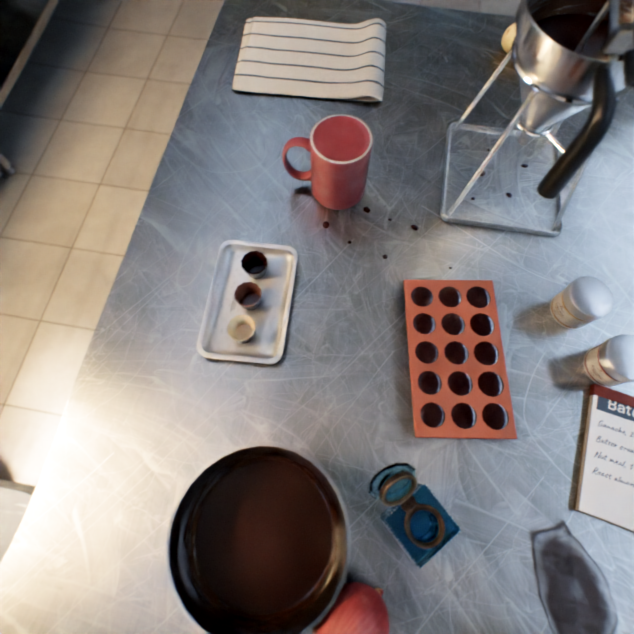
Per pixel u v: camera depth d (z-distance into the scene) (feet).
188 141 2.149
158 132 5.946
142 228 1.958
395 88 2.295
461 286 1.796
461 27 2.483
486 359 1.675
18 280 5.090
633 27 1.147
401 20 2.500
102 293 5.037
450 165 2.092
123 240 5.304
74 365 4.714
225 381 1.699
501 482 1.572
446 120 2.215
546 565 1.473
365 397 1.680
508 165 2.095
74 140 5.886
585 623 1.416
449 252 1.928
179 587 1.270
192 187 2.046
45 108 6.099
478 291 1.783
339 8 2.534
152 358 1.732
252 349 1.739
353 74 2.293
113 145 5.856
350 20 2.495
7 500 3.700
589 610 1.428
